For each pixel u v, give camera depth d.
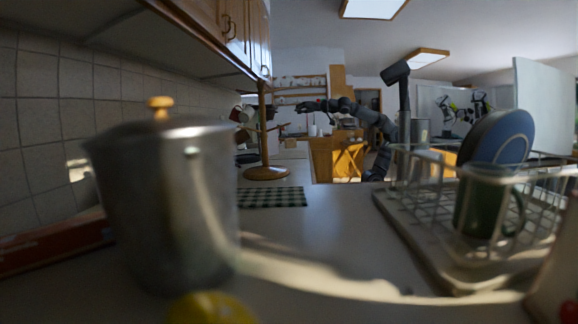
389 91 5.540
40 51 0.243
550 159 0.707
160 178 0.150
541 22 0.997
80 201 0.379
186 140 0.158
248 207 0.435
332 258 0.248
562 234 0.071
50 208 0.290
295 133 3.142
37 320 0.090
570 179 0.314
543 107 0.648
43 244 0.171
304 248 0.278
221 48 0.677
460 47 2.441
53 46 0.273
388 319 0.141
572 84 0.551
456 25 1.795
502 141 0.236
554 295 0.061
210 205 0.187
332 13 2.017
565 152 0.657
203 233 0.182
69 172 0.353
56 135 0.316
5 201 0.186
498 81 3.228
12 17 0.151
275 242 0.298
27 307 0.097
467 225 0.197
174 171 0.155
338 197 0.463
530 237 0.167
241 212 0.412
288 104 3.220
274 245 0.290
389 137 0.874
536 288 0.083
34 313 0.095
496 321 0.093
